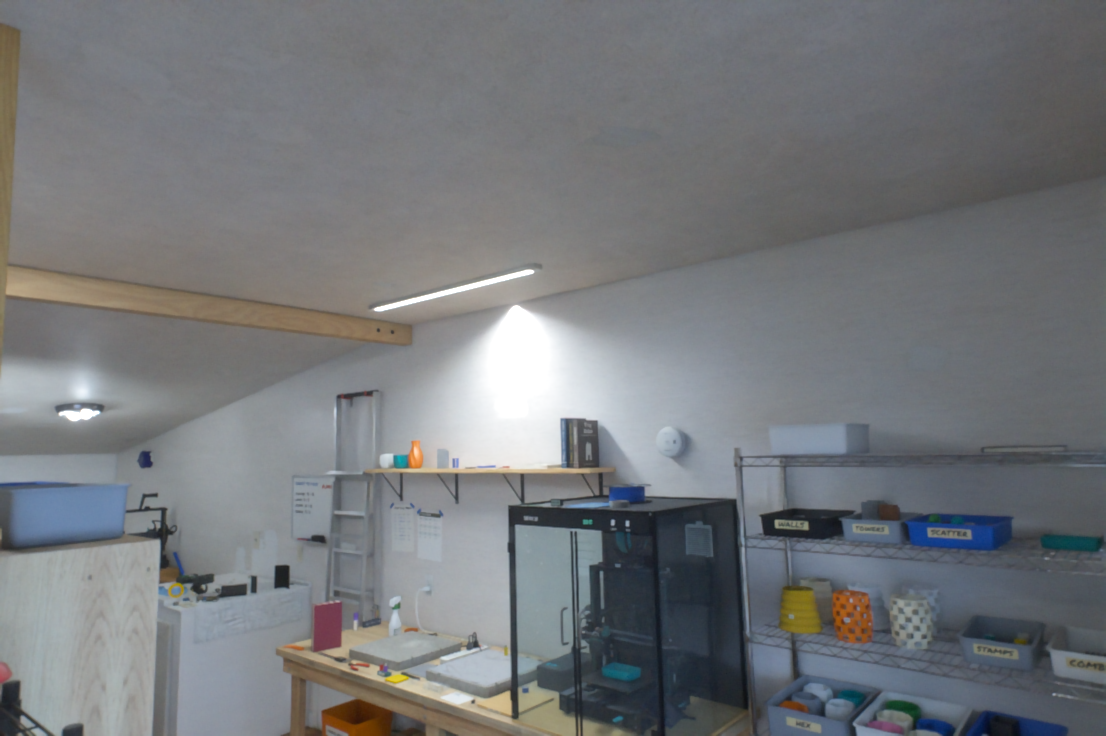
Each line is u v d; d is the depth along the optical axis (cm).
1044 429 218.8
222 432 586.7
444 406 404.9
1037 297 222.3
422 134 174.0
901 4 127.6
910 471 242.5
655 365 313.0
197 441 616.9
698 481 295.1
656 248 278.5
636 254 286.4
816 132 178.6
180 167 190.5
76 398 498.9
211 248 264.3
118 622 132.9
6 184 125.2
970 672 227.3
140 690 134.7
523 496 359.1
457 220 238.9
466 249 273.3
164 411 577.1
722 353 291.9
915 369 243.7
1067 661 181.1
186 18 126.5
